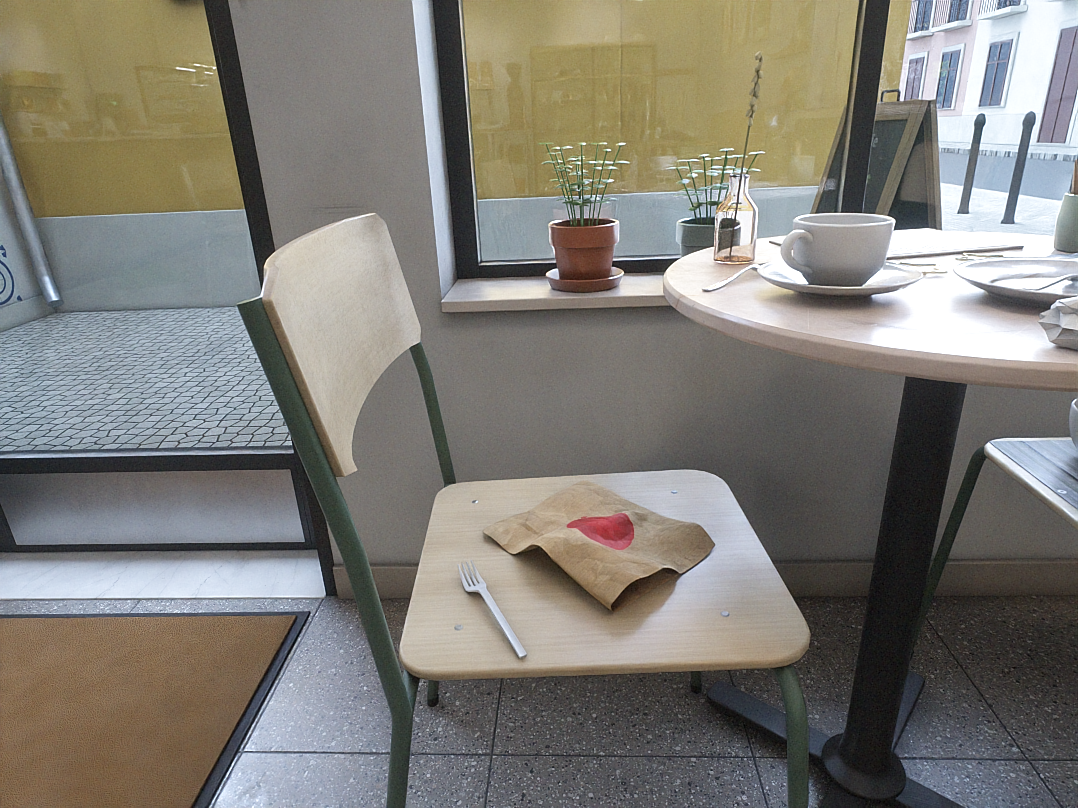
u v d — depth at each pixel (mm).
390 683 560
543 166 3638
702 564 735
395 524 1362
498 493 899
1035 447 950
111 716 1143
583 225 1180
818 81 3426
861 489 1282
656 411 1242
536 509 853
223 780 1031
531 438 1275
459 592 709
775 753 1033
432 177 1127
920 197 2342
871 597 859
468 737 1085
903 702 1074
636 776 1007
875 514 1301
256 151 1103
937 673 1165
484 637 644
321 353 570
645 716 1108
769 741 1053
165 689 1194
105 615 1400
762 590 691
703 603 676
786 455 1263
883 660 865
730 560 740
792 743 597
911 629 845
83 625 1364
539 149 3607
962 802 947
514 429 1270
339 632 1328
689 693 1148
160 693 1186
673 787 987
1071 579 1319
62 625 1367
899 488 785
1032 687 1128
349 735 1098
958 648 1217
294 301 531
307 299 575
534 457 1290
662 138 3562
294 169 1111
